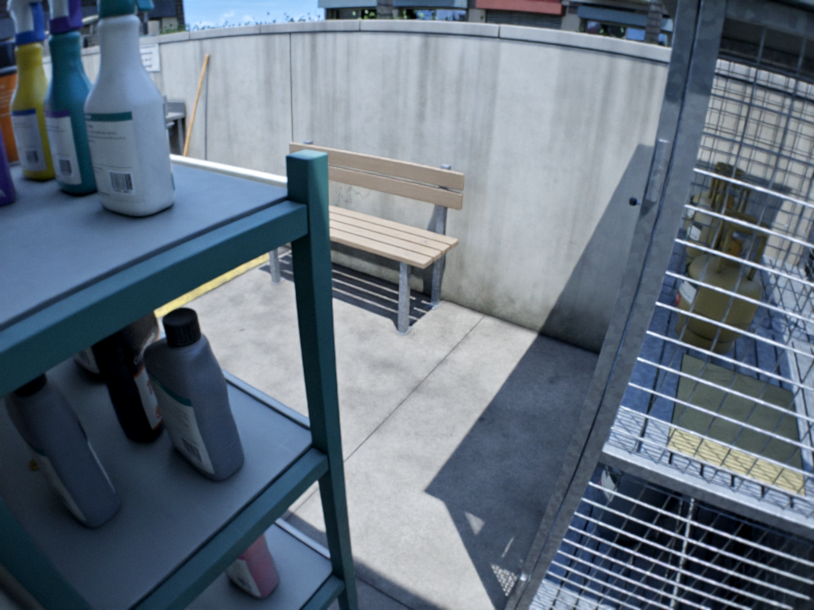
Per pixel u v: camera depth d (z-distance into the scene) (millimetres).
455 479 1706
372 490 1644
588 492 1575
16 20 415
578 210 2161
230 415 542
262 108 2882
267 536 871
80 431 432
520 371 2268
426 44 2165
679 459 776
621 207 2046
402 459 1777
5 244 345
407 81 2308
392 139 2508
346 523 734
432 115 2327
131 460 568
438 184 2357
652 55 1681
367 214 2820
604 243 2162
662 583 1255
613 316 689
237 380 719
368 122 2535
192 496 535
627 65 1758
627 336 686
